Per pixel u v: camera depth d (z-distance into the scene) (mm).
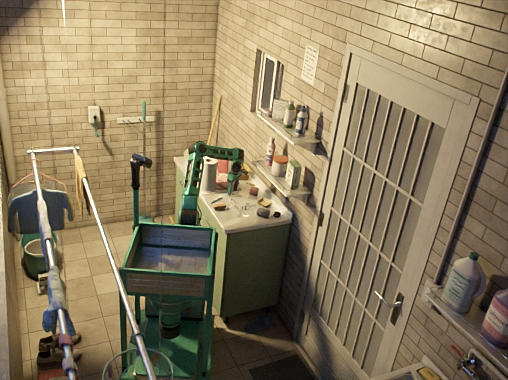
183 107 4471
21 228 2943
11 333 2534
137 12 3922
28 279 3910
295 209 3388
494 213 1942
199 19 4154
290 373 3345
